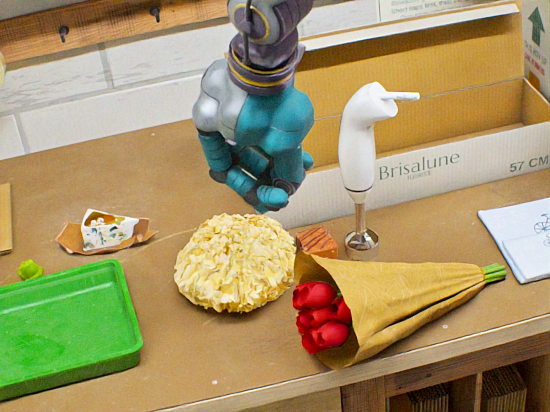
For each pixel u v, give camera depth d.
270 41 1.054
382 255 1.574
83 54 1.856
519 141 1.666
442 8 1.974
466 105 1.794
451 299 1.398
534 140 1.673
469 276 1.443
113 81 1.905
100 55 1.867
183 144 1.910
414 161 1.634
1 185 1.835
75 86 1.892
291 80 1.140
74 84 1.889
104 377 1.408
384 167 1.626
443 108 1.785
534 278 1.475
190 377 1.393
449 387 1.814
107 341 1.466
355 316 1.281
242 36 1.084
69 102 1.910
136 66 1.898
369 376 1.404
